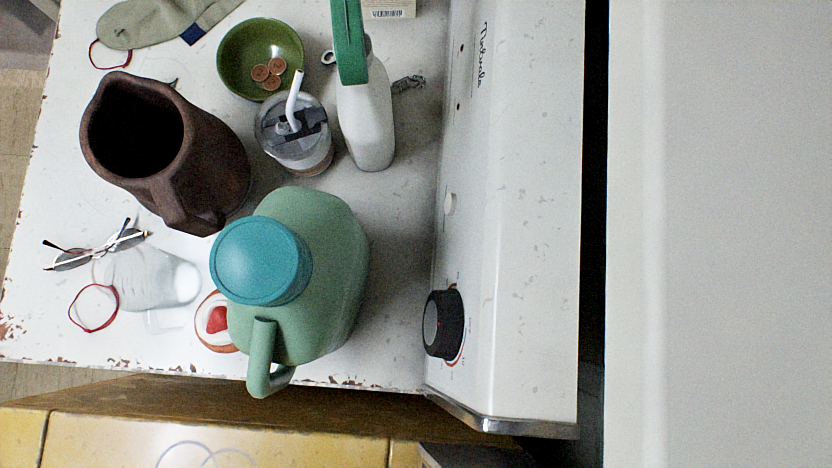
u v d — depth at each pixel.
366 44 0.428
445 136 0.621
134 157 0.544
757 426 0.072
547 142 0.455
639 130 0.083
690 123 0.079
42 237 0.619
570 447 0.785
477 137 0.506
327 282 0.403
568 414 0.417
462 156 0.546
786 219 0.077
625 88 0.090
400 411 0.746
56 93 0.649
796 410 0.072
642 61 0.084
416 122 0.642
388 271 0.611
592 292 0.740
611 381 0.086
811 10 0.082
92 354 0.596
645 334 0.076
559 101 0.461
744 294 0.075
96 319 0.603
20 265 0.613
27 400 0.630
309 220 0.405
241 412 0.656
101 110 0.464
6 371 1.482
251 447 0.579
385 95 0.512
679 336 0.074
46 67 1.638
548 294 0.433
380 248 0.616
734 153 0.078
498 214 0.446
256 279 0.329
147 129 0.544
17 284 0.610
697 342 0.074
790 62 0.081
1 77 1.632
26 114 1.612
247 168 0.574
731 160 0.078
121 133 0.507
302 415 0.666
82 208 0.625
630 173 0.085
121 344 0.598
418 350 0.596
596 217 0.747
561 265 0.437
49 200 0.626
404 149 0.636
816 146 0.078
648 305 0.076
